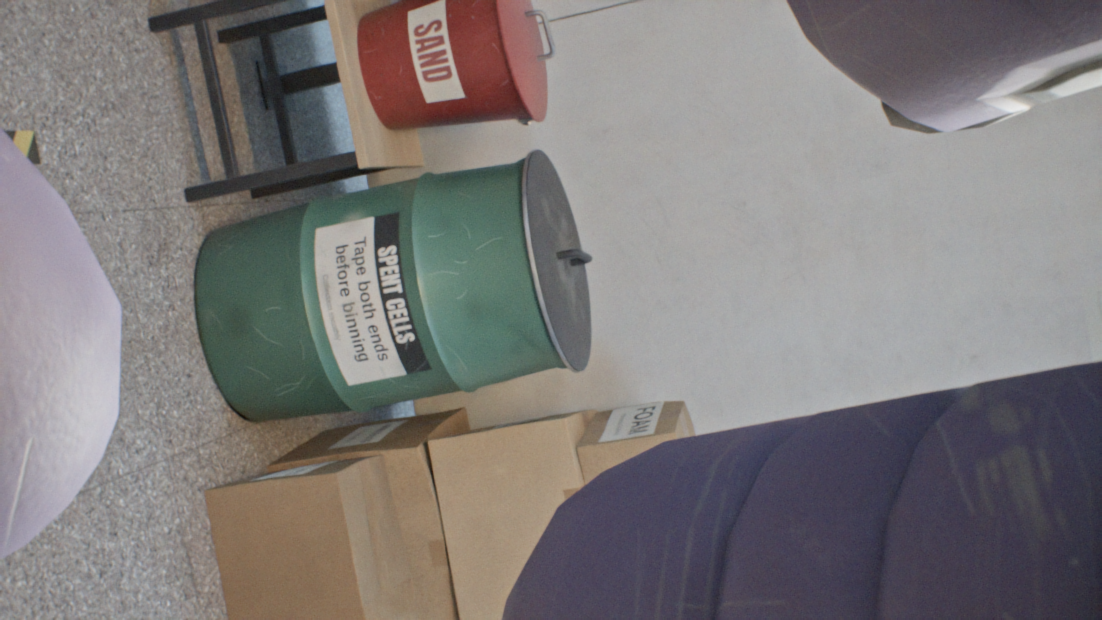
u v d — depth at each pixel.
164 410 2.756
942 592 0.051
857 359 3.284
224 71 3.269
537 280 2.775
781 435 0.063
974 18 0.084
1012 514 0.050
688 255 3.336
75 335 0.067
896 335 3.265
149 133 2.897
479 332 2.834
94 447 0.070
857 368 3.285
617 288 3.371
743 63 3.283
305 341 2.877
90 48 2.744
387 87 2.957
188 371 2.869
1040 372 0.056
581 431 3.102
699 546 0.059
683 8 3.298
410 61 2.930
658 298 3.355
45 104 2.566
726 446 0.063
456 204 2.852
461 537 3.051
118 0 2.877
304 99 3.674
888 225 3.251
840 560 0.054
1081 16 0.082
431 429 3.141
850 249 3.270
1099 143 3.159
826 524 0.055
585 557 0.063
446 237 2.824
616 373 3.385
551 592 0.064
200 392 2.899
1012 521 0.050
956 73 0.087
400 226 2.855
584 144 3.361
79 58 2.701
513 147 3.391
